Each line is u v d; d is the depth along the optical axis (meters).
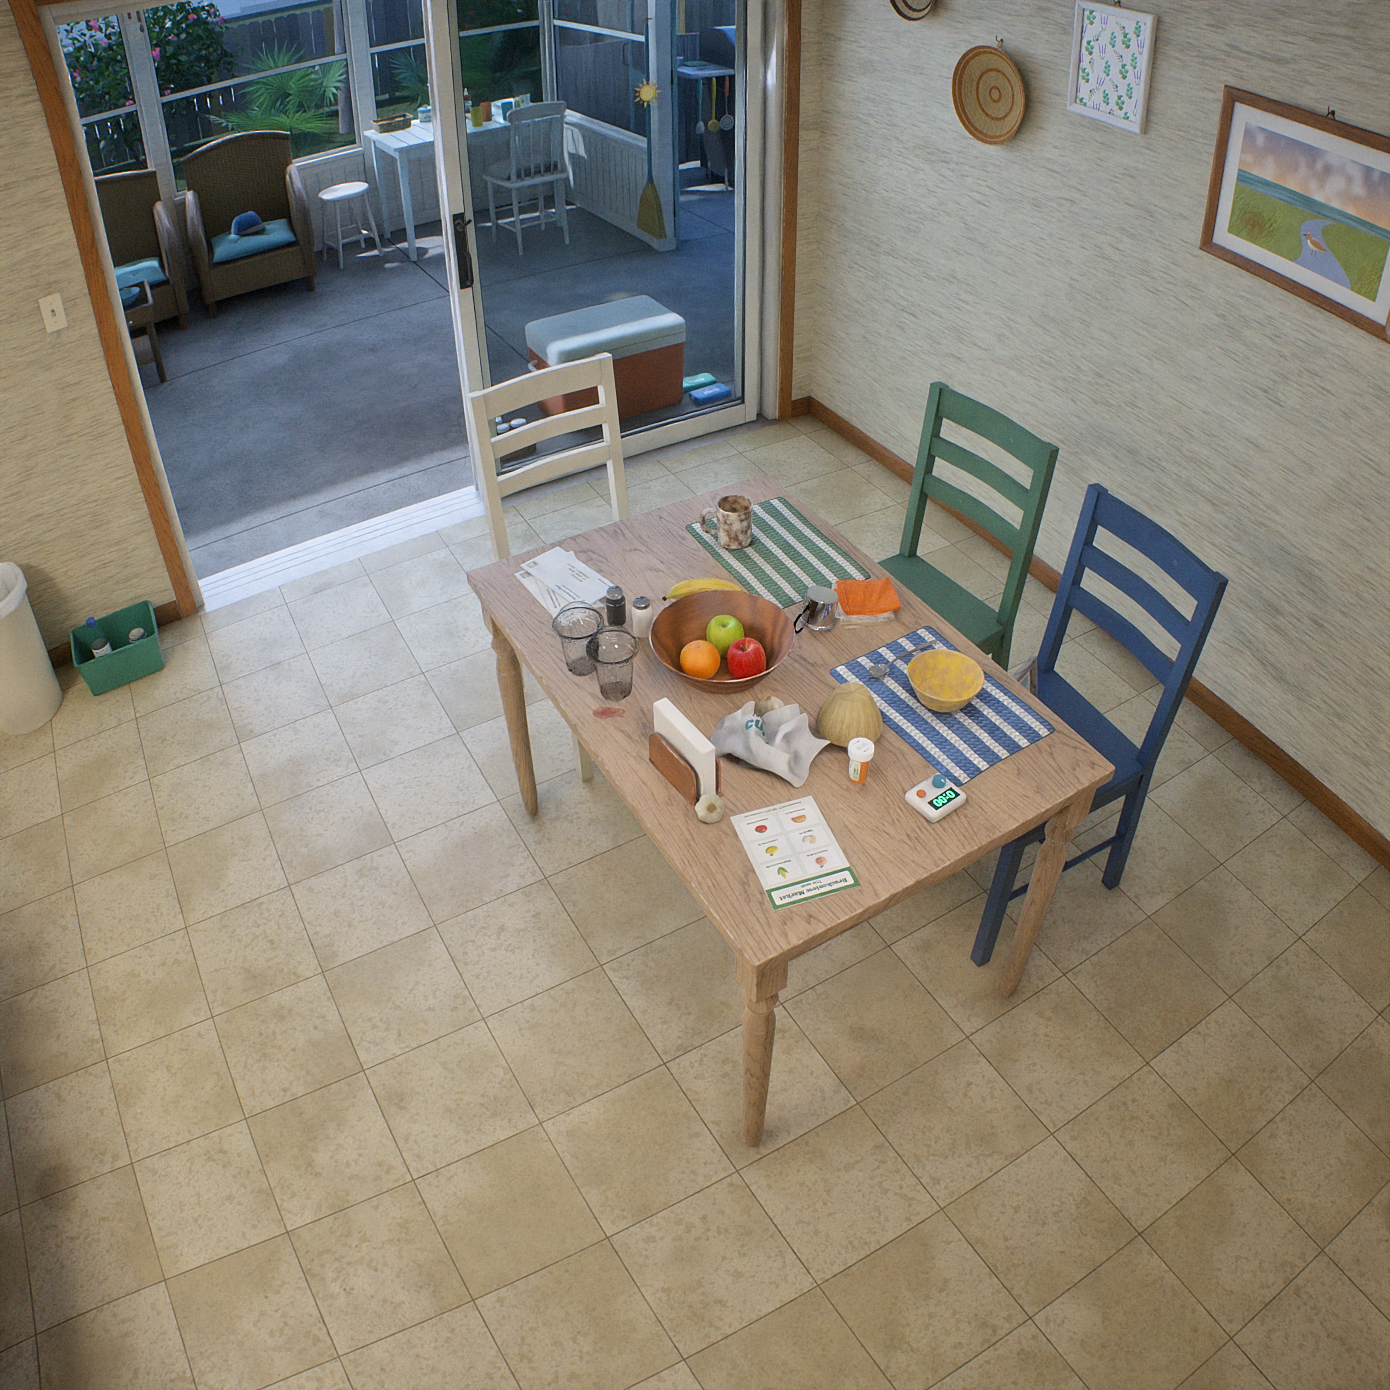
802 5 3.433
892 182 3.576
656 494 4.099
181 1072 2.287
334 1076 2.310
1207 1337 1.804
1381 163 2.017
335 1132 2.203
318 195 6.008
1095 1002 2.443
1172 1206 2.034
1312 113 2.105
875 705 1.999
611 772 1.982
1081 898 2.677
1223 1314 1.836
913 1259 1.996
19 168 2.467
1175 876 2.716
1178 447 2.939
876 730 1.996
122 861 2.764
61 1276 1.875
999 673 2.175
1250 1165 2.085
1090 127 2.736
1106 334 3.020
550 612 2.328
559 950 2.589
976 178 3.220
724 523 2.451
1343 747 2.737
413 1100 2.275
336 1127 2.212
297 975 2.514
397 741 3.126
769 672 2.063
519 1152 2.189
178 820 2.884
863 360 4.131
